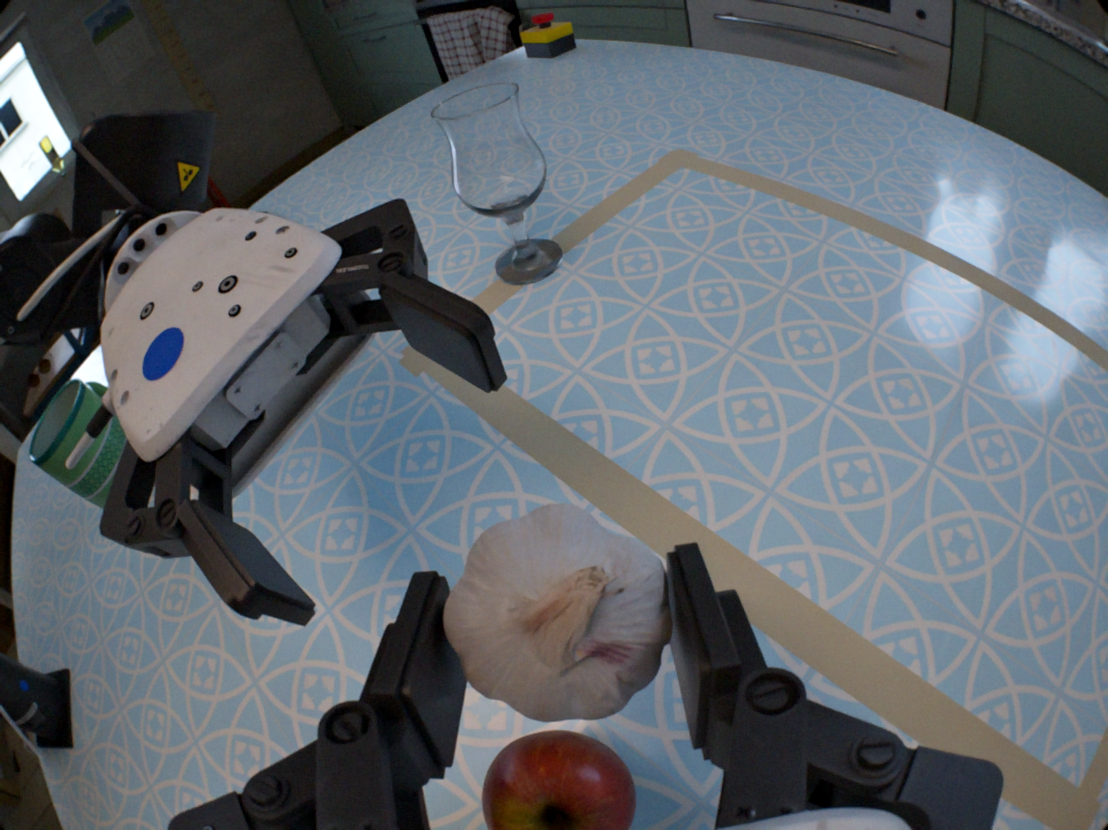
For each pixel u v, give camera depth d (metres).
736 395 0.297
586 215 0.436
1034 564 0.188
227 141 2.391
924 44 0.571
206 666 0.264
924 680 0.180
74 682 0.268
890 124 0.455
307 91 2.560
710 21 0.874
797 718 0.067
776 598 0.226
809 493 0.252
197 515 0.117
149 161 0.162
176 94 1.986
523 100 0.655
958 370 0.267
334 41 2.088
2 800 0.607
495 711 0.224
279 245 0.157
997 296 0.290
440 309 0.138
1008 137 0.565
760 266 0.355
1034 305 0.276
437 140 0.630
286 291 0.147
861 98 0.503
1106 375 0.225
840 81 0.542
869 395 0.274
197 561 0.118
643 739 0.203
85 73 1.461
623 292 0.368
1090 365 0.234
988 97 0.545
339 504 0.316
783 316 0.323
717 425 0.288
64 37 1.194
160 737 0.235
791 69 0.583
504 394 0.336
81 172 0.144
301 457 0.347
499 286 0.402
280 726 0.234
